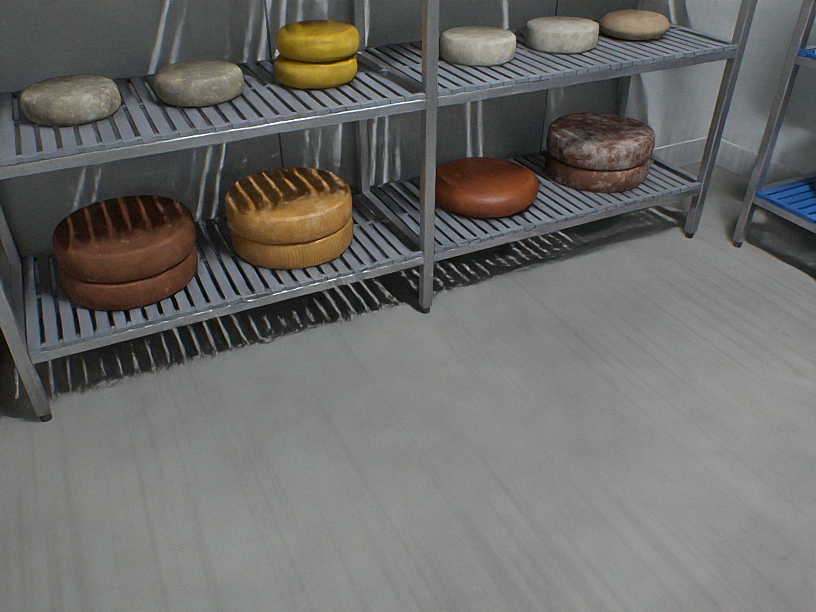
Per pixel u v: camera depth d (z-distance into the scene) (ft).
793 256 7.235
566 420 5.238
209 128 4.656
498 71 5.734
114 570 4.188
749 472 4.808
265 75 5.651
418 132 7.210
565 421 5.229
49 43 5.367
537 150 8.027
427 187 5.676
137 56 5.684
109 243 5.173
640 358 5.849
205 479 4.774
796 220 6.665
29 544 4.343
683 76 8.439
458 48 5.784
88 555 4.276
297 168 6.312
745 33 6.358
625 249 7.369
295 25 5.379
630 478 4.767
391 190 7.062
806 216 6.559
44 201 5.939
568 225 6.624
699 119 8.941
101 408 5.366
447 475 4.795
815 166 8.026
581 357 5.863
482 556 4.259
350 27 5.340
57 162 4.349
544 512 4.532
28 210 5.920
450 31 6.035
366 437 5.099
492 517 4.501
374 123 6.936
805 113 7.976
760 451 4.970
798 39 6.196
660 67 6.124
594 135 6.945
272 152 6.619
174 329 6.214
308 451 4.986
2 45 5.240
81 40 5.451
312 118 4.942
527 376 5.661
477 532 4.405
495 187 6.525
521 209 6.531
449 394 5.484
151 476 4.798
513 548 4.306
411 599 4.023
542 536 4.378
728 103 6.729
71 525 4.461
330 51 5.148
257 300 5.516
